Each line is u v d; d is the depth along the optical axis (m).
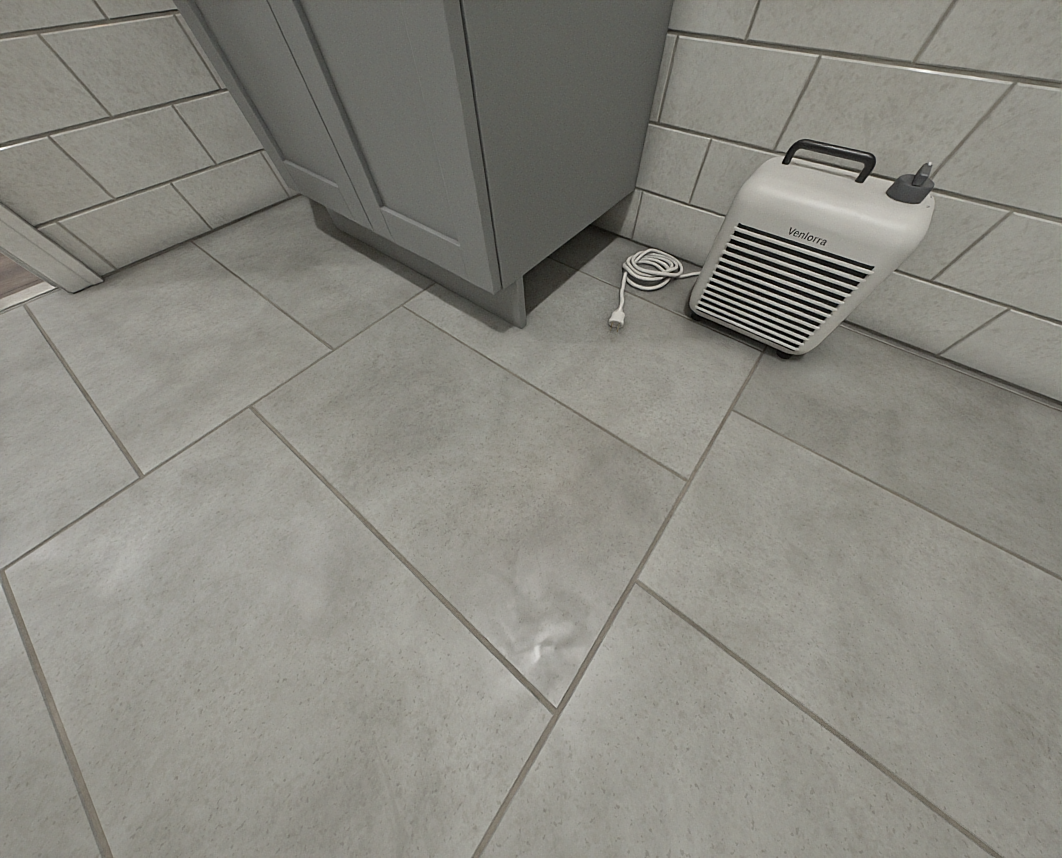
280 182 0.801
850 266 0.391
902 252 0.361
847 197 0.372
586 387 0.508
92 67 0.540
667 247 0.681
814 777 0.283
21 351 0.557
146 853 0.262
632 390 0.505
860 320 0.564
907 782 0.281
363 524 0.399
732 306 0.514
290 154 0.566
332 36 0.336
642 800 0.276
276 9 0.347
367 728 0.301
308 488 0.424
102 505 0.415
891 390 0.502
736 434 0.462
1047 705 0.307
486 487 0.423
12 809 0.276
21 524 0.402
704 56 0.460
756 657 0.327
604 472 0.433
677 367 0.529
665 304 0.610
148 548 0.386
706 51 0.456
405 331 0.577
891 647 0.331
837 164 0.454
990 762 0.287
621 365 0.532
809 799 0.276
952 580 0.363
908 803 0.274
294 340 0.567
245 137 0.715
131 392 0.509
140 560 0.379
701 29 0.445
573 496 0.416
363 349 0.554
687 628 0.341
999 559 0.374
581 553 0.380
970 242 0.430
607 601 0.354
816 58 0.404
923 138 0.396
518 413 0.484
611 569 0.371
